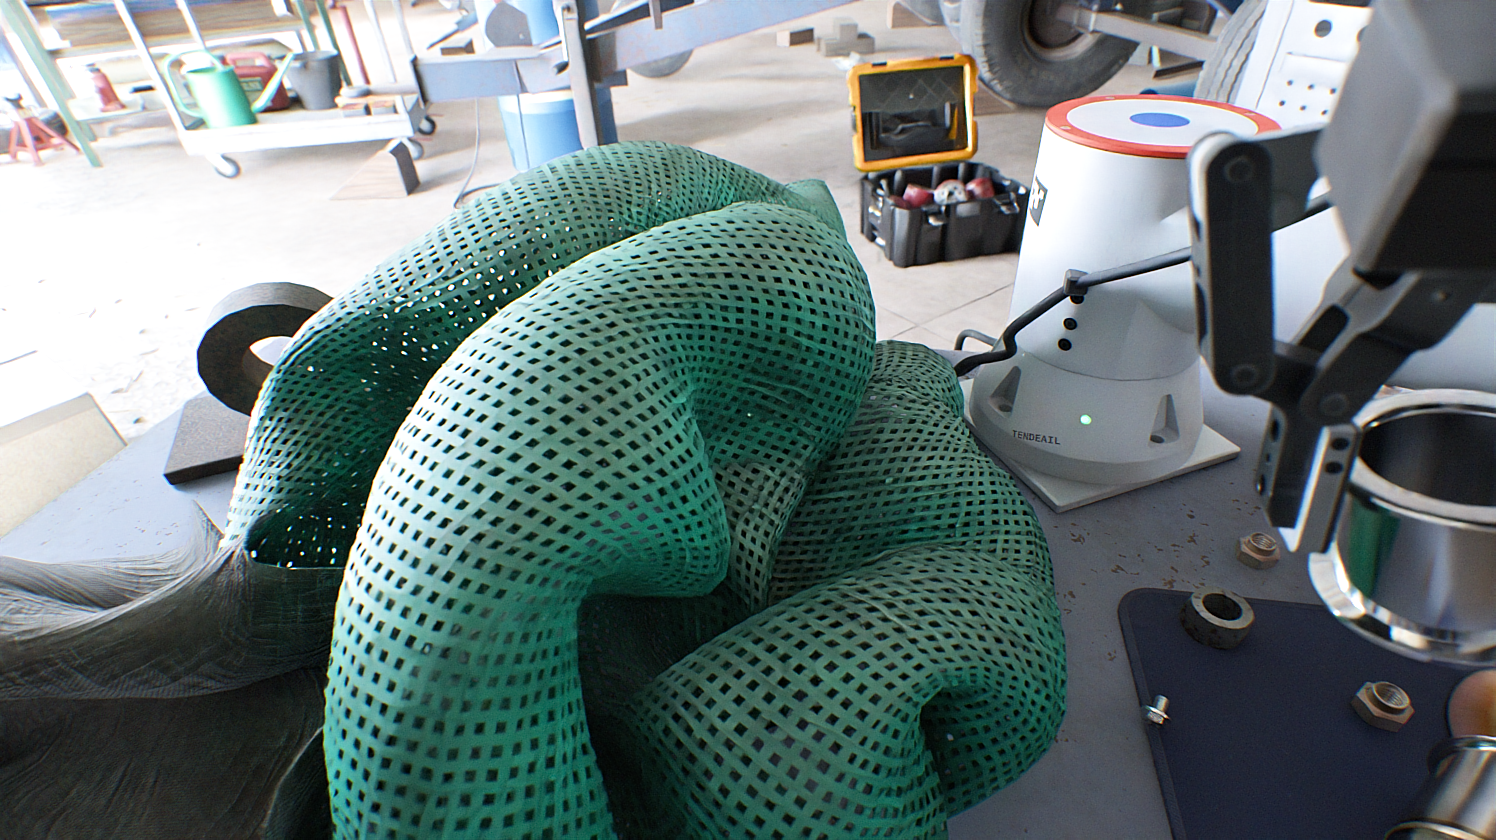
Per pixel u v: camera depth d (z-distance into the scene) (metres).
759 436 0.362
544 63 2.465
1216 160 0.157
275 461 0.378
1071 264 0.429
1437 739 0.342
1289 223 0.164
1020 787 0.335
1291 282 0.367
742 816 0.241
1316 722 0.351
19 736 0.318
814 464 0.364
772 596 0.372
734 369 0.328
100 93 3.480
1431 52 0.084
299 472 0.374
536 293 0.323
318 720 0.338
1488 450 0.196
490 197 0.394
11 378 1.540
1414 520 0.171
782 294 0.529
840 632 0.267
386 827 0.209
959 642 0.265
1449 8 0.089
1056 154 0.414
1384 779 0.329
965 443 0.369
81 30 3.795
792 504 0.351
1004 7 3.430
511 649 0.215
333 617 0.340
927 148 2.557
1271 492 0.188
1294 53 1.553
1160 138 0.390
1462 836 0.263
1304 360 0.174
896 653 0.258
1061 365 0.464
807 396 0.351
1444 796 0.281
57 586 0.370
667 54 2.392
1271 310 0.166
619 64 2.432
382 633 0.216
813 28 5.460
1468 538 0.171
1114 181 0.391
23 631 0.278
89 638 0.283
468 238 0.371
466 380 0.259
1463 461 0.202
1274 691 0.365
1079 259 0.424
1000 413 0.504
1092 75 3.705
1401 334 0.156
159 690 0.302
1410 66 0.086
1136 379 0.452
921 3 5.700
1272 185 0.156
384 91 2.483
